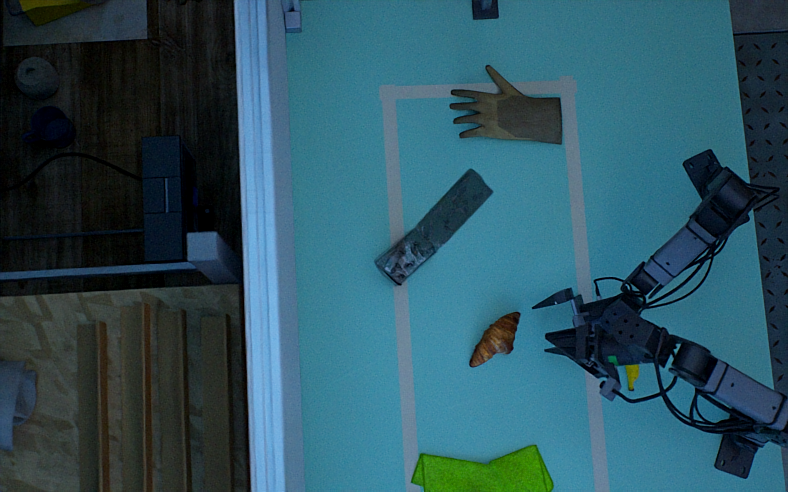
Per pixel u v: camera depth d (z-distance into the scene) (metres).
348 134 2.524
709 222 2.113
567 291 2.335
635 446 2.407
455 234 2.486
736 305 2.462
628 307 2.188
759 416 1.954
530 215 2.494
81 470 1.664
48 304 1.712
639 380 2.432
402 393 2.423
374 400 2.420
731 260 2.480
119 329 1.706
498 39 2.566
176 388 1.687
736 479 2.397
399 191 2.502
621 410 2.420
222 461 1.668
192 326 1.707
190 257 1.484
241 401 1.688
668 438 2.411
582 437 2.410
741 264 2.478
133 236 2.450
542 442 2.407
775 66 3.418
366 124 2.528
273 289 1.516
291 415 2.126
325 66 2.552
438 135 2.525
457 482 2.385
